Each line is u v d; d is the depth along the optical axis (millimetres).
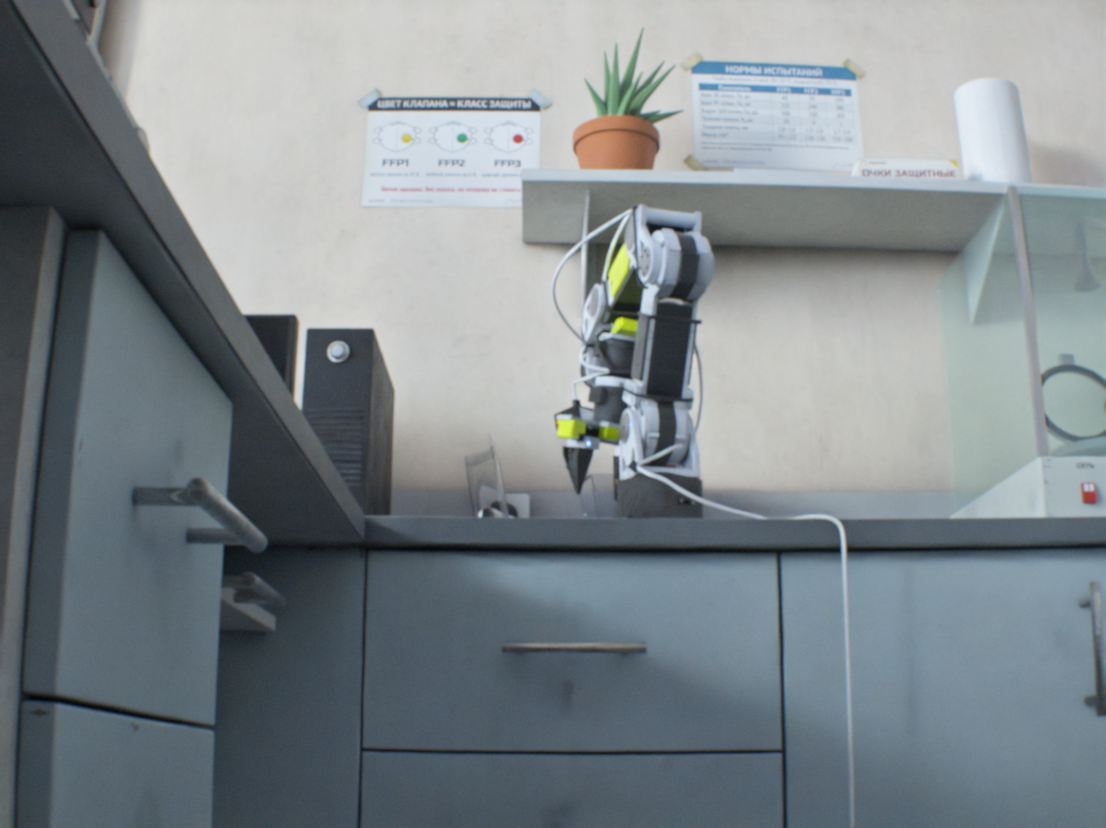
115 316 618
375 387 1723
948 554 1429
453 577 1420
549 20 2298
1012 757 1365
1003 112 2049
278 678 1388
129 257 639
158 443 697
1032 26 2311
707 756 1367
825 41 2292
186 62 2274
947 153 2231
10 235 571
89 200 573
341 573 1421
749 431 2088
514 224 2185
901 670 1393
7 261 568
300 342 2125
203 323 734
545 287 2154
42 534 553
